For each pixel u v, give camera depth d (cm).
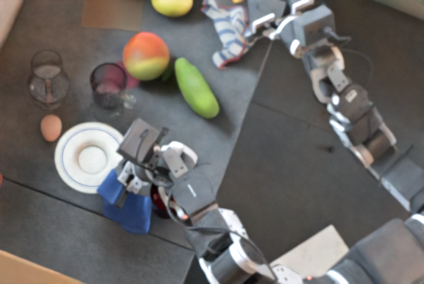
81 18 220.4
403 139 307.9
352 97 177.3
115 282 205.6
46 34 219.5
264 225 301.6
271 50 315.9
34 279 51.5
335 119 185.8
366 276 172.3
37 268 51.7
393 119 309.6
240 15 215.1
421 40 316.5
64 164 195.1
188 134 213.2
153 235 208.3
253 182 305.0
